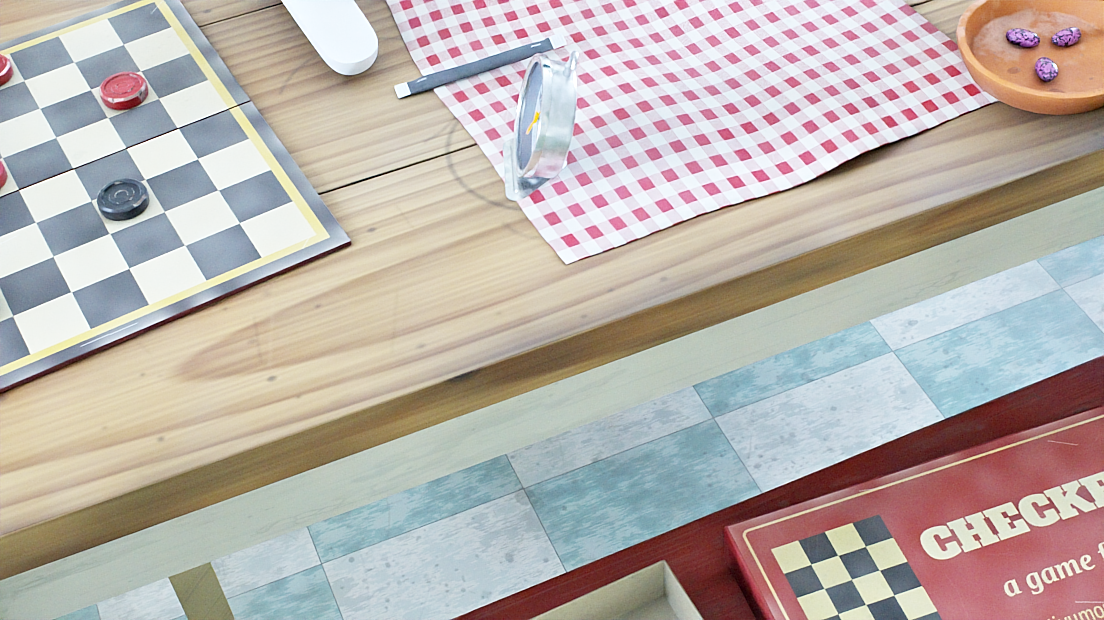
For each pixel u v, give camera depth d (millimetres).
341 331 853
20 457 806
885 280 1011
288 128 972
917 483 1088
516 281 871
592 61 993
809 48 994
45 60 1027
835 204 898
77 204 930
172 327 863
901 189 904
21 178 949
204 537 917
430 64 1005
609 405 985
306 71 1010
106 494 787
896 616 1017
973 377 1775
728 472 1704
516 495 1700
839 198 902
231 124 972
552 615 1030
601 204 908
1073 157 914
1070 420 1117
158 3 1063
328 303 868
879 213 891
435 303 863
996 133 932
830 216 892
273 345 849
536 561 1640
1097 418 1117
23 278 890
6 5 1079
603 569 1095
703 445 1731
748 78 977
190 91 996
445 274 878
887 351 1808
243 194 927
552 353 845
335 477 927
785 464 1707
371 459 929
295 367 837
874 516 1071
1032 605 1017
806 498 1126
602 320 848
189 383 834
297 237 900
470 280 874
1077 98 919
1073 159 913
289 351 845
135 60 1022
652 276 868
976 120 940
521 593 1086
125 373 842
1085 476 1083
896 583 1034
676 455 1724
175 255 895
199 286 877
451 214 911
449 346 841
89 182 943
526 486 1707
